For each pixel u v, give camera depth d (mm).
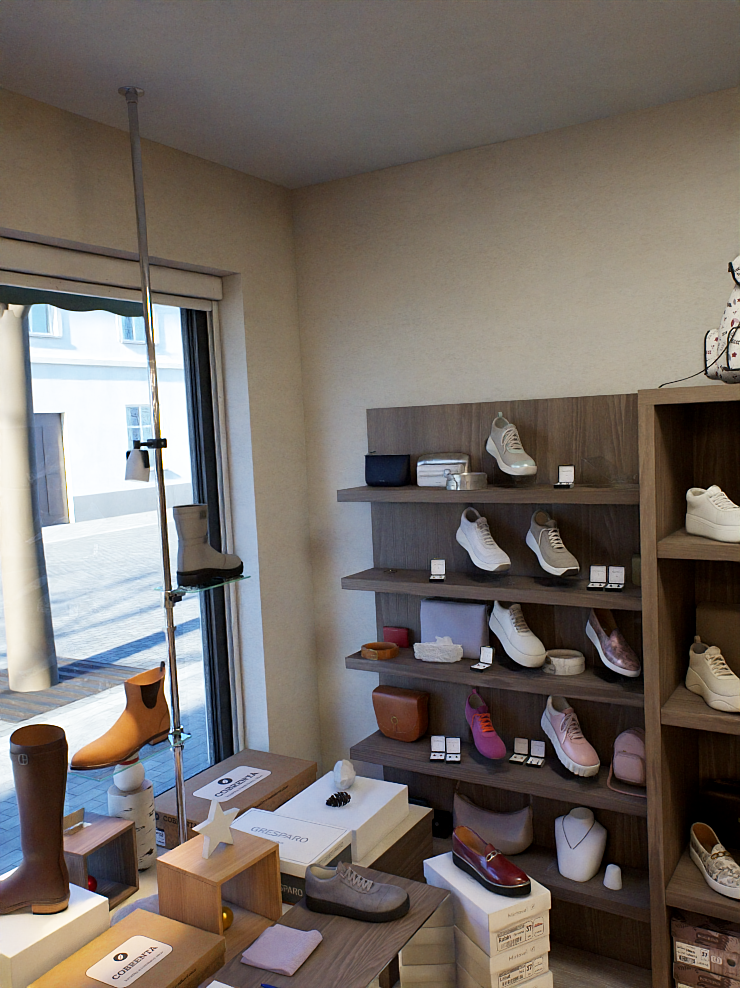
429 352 3051
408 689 3165
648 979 2793
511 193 2841
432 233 3001
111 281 2646
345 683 3383
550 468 2837
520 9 1933
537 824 2989
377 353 3161
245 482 3120
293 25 1955
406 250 3059
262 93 2338
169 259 2739
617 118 2647
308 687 3397
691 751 2589
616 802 2602
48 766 2004
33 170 2313
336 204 3189
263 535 3150
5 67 2115
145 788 2592
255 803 2743
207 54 2084
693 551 2171
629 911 2615
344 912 2142
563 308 2788
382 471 3063
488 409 2930
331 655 3404
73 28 1928
